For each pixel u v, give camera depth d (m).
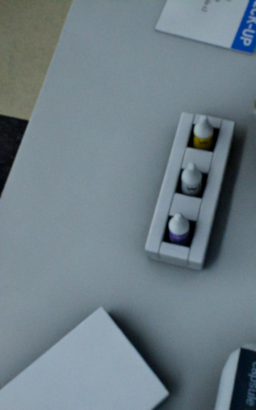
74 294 0.470
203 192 0.487
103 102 0.535
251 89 0.526
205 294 0.461
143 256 0.477
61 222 0.494
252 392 0.363
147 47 0.552
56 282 0.475
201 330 0.451
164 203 0.469
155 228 0.461
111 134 0.521
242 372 0.368
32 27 1.704
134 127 0.522
